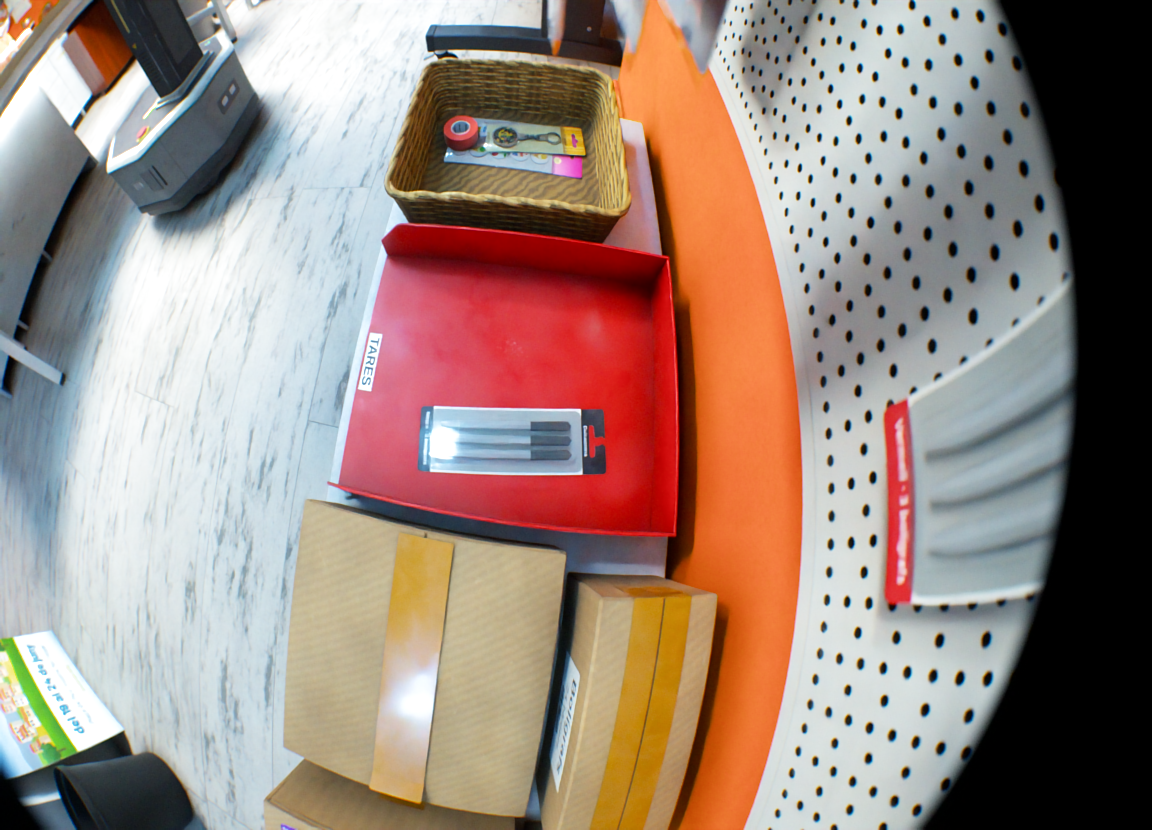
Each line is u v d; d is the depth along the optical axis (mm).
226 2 1545
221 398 629
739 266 280
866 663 65
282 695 447
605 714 188
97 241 860
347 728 231
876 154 91
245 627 487
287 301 689
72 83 1231
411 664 252
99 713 326
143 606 481
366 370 409
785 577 167
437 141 526
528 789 207
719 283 319
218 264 740
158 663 440
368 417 392
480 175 497
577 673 227
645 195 483
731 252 295
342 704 239
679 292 421
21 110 481
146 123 611
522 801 203
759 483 222
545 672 246
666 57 437
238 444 598
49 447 601
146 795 223
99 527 532
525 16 1016
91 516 540
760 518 212
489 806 202
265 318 680
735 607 214
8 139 456
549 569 275
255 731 416
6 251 594
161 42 495
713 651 223
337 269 705
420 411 392
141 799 204
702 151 350
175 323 697
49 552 489
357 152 815
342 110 882
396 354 414
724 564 246
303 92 941
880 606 70
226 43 692
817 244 147
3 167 472
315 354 648
